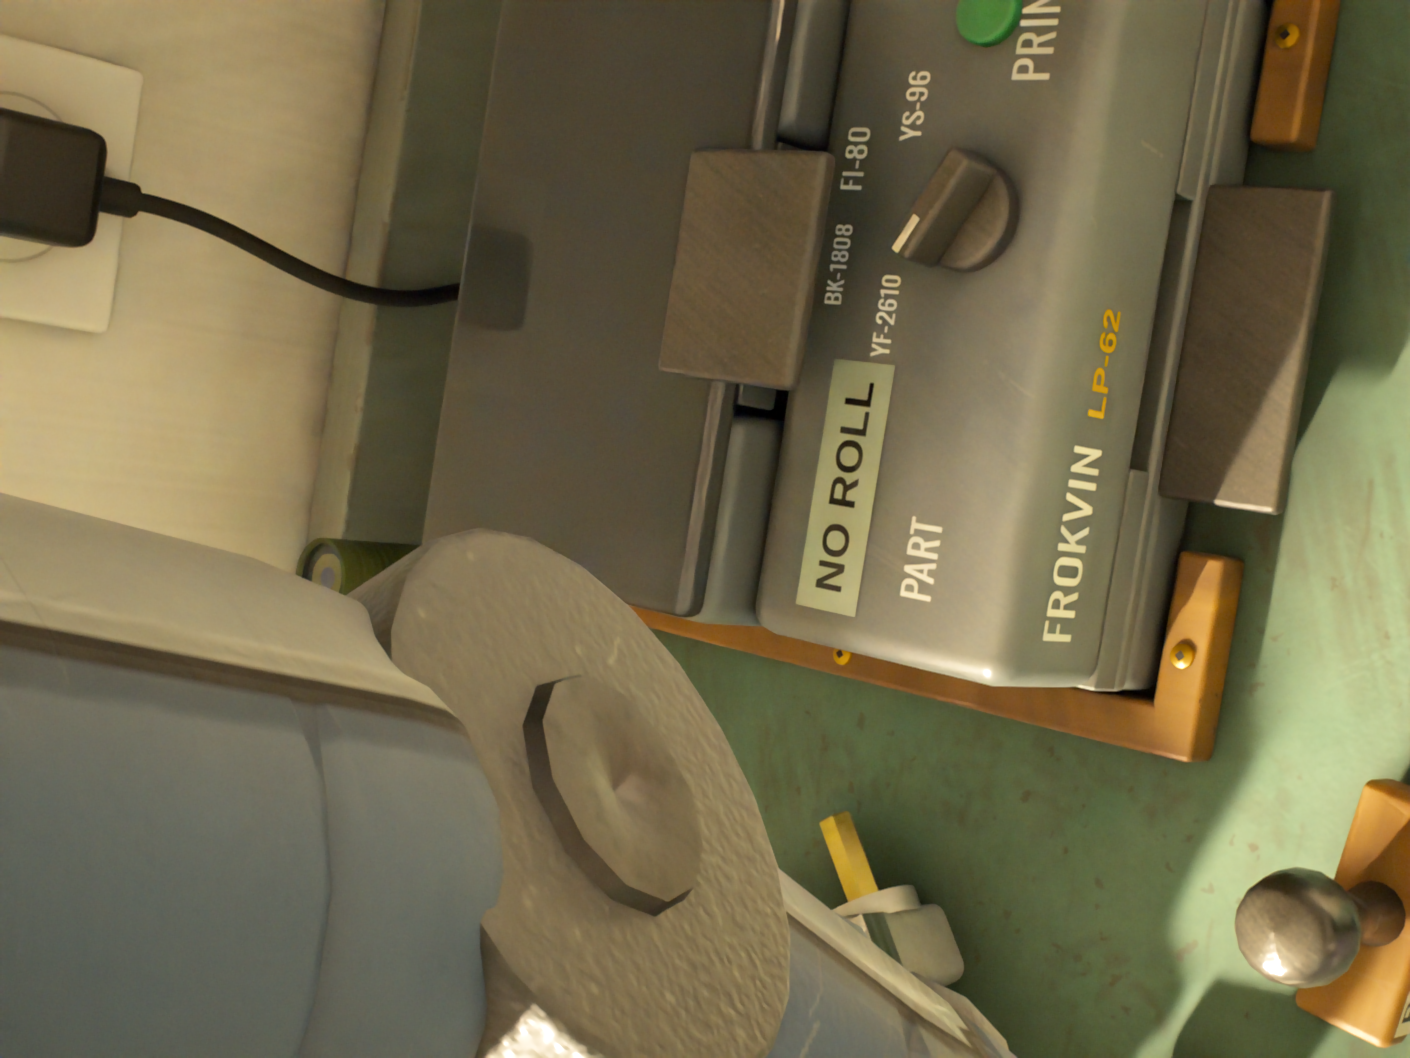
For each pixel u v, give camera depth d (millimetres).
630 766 52
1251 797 523
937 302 499
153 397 647
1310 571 517
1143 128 488
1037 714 553
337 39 679
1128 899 546
